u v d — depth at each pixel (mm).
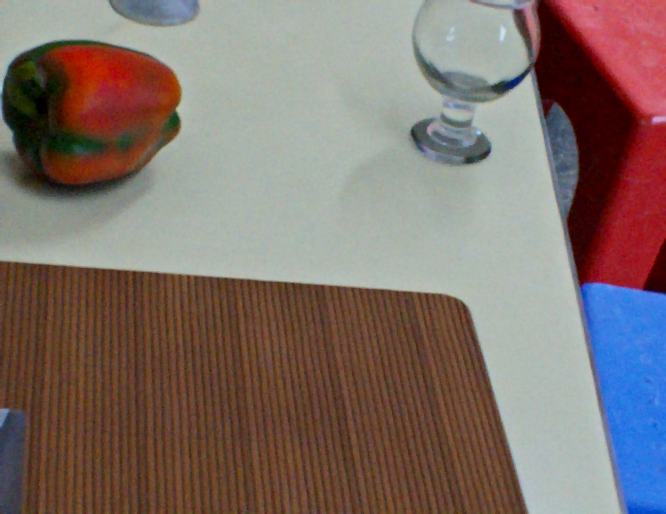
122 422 732
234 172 920
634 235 1698
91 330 781
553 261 901
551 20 1806
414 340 817
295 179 924
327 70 1033
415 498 724
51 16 1029
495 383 805
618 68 1696
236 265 848
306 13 1092
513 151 991
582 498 748
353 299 836
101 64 843
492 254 897
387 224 903
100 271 819
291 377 777
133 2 1050
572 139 2522
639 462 1195
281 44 1051
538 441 775
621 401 1246
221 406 752
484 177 961
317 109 992
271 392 766
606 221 1685
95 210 867
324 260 865
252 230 877
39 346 765
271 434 742
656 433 1226
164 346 780
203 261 846
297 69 1028
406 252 884
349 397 773
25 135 870
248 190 907
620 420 1227
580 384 816
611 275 1716
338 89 1016
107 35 1022
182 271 836
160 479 707
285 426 748
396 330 821
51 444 713
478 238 907
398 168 953
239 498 706
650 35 1780
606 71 1697
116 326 786
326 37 1069
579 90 1742
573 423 791
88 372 756
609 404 1240
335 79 1026
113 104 843
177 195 891
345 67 1041
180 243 856
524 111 1034
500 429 773
